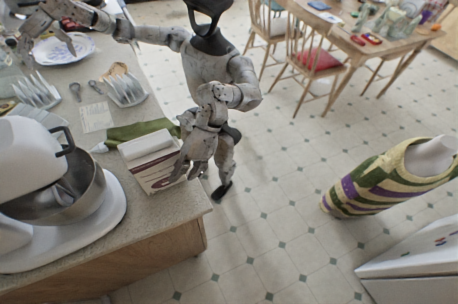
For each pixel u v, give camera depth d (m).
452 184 1.793
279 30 2.092
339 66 1.874
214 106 0.487
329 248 1.471
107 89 0.929
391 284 1.107
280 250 1.450
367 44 1.536
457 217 1.331
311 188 1.714
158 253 0.869
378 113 2.215
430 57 2.853
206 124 0.498
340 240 1.503
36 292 0.644
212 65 0.756
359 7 1.799
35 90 0.852
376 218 1.602
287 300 1.294
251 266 1.388
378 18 1.696
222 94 0.500
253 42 2.721
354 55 1.597
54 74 0.965
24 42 0.574
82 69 0.993
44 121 0.728
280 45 2.816
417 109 2.279
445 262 0.810
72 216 0.486
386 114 2.213
